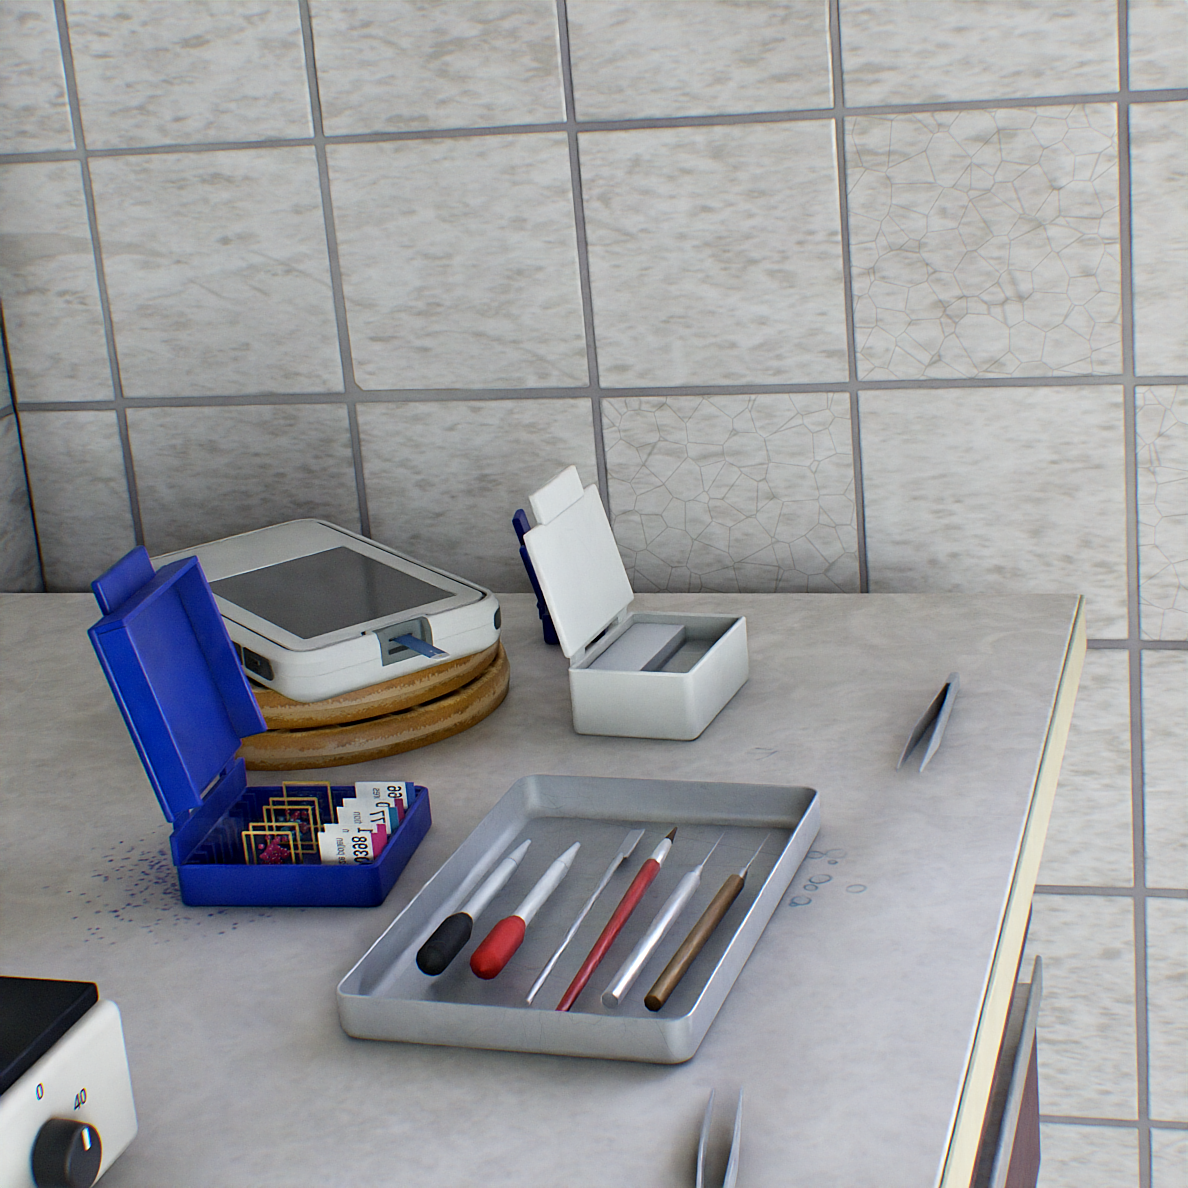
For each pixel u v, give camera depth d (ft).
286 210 4.566
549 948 2.931
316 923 3.067
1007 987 2.896
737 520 4.523
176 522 4.838
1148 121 4.102
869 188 4.263
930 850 3.115
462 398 4.597
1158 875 4.524
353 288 4.581
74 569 4.933
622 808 3.296
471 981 2.866
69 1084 2.407
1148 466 4.286
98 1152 2.379
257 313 4.648
